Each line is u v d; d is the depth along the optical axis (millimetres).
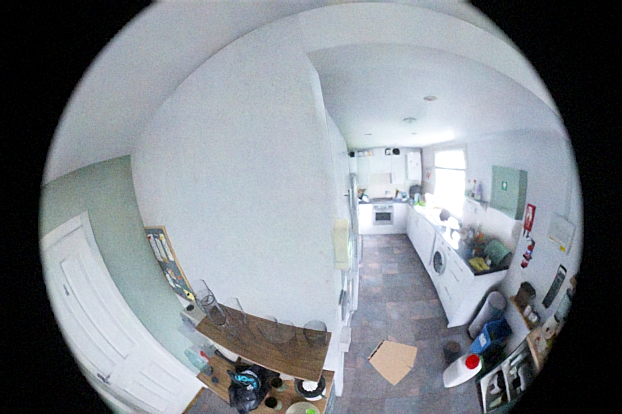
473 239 1369
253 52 239
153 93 269
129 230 654
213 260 547
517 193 611
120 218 579
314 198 344
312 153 310
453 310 1263
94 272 341
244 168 366
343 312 471
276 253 431
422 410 506
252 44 227
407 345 1297
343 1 114
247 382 537
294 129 300
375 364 1198
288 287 468
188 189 460
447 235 1769
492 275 908
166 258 736
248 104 302
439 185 2799
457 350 928
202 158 395
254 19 159
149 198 608
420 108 869
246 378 543
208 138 365
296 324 539
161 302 835
